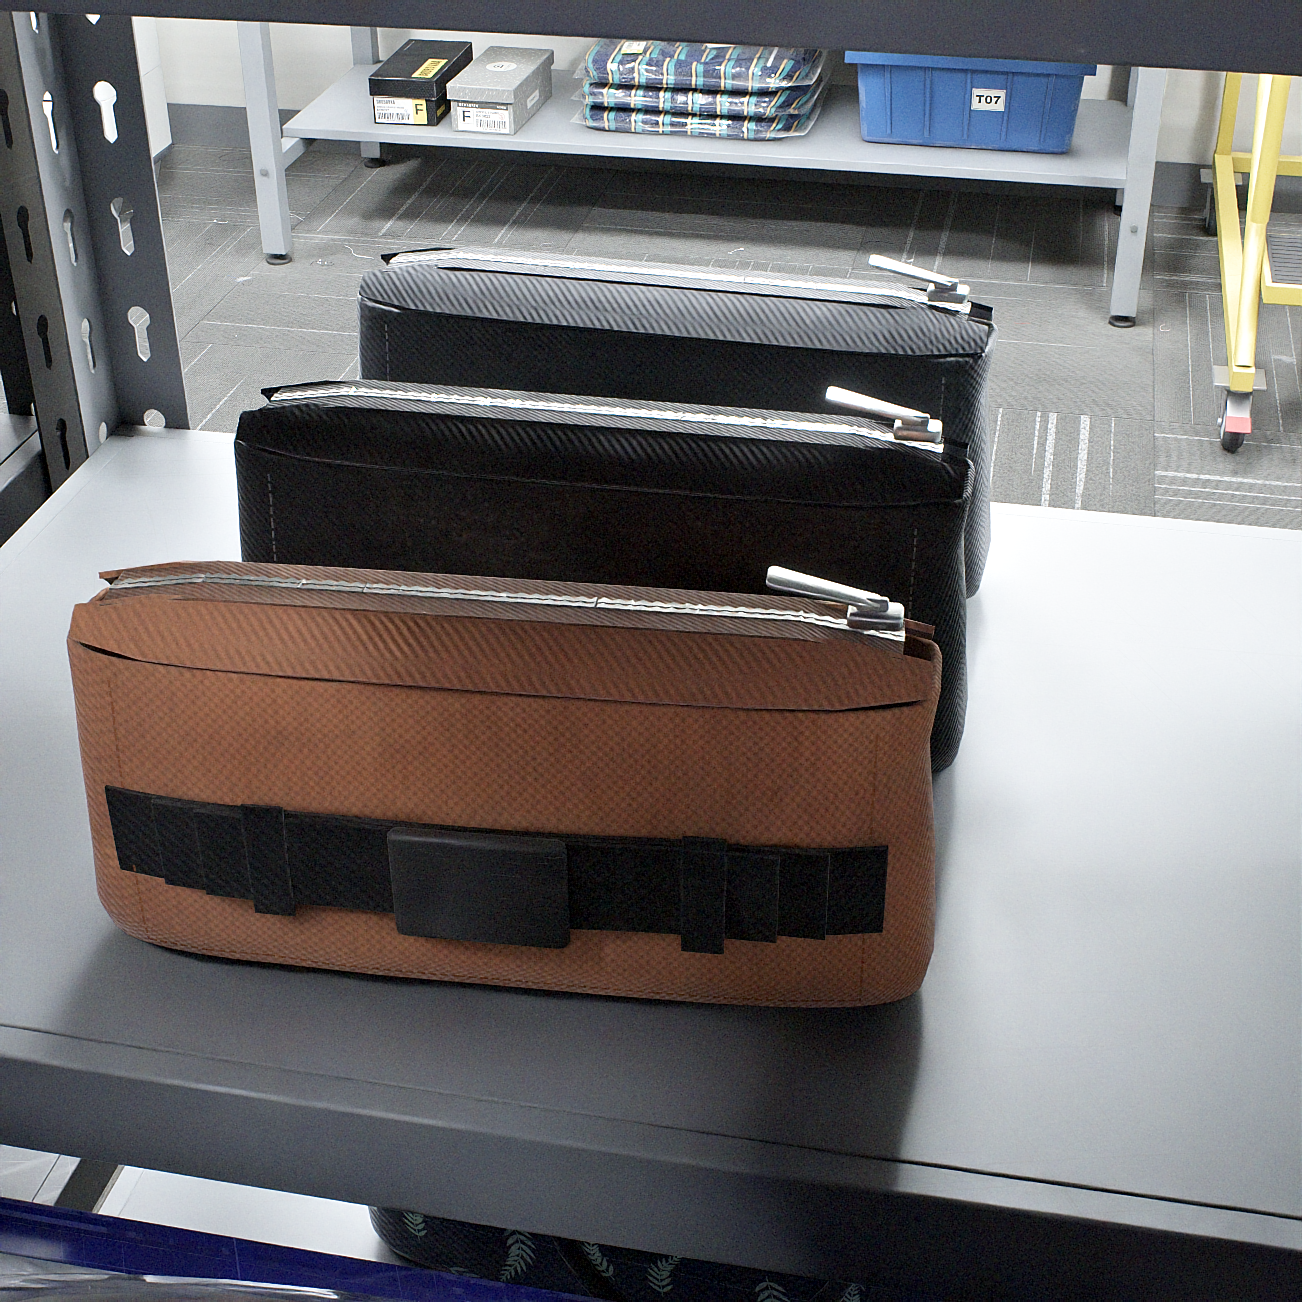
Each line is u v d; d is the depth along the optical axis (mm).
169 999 594
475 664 535
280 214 3352
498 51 3492
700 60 3278
